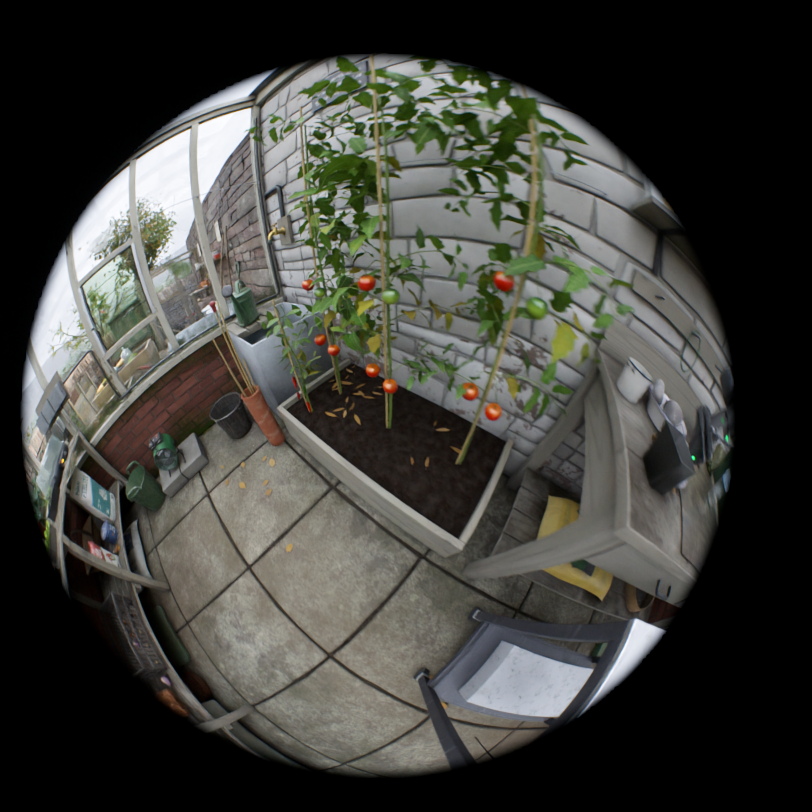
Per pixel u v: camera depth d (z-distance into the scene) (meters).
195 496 1.011
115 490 0.640
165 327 0.842
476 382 0.905
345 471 0.911
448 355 0.920
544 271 0.440
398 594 0.725
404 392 1.209
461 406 1.047
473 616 0.565
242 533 0.894
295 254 1.095
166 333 0.866
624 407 0.251
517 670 0.236
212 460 1.204
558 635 0.164
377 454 0.948
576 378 0.557
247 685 0.297
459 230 0.531
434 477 0.857
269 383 1.130
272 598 0.693
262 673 0.383
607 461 0.261
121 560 0.366
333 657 0.516
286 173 0.648
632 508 0.129
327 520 0.971
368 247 0.799
